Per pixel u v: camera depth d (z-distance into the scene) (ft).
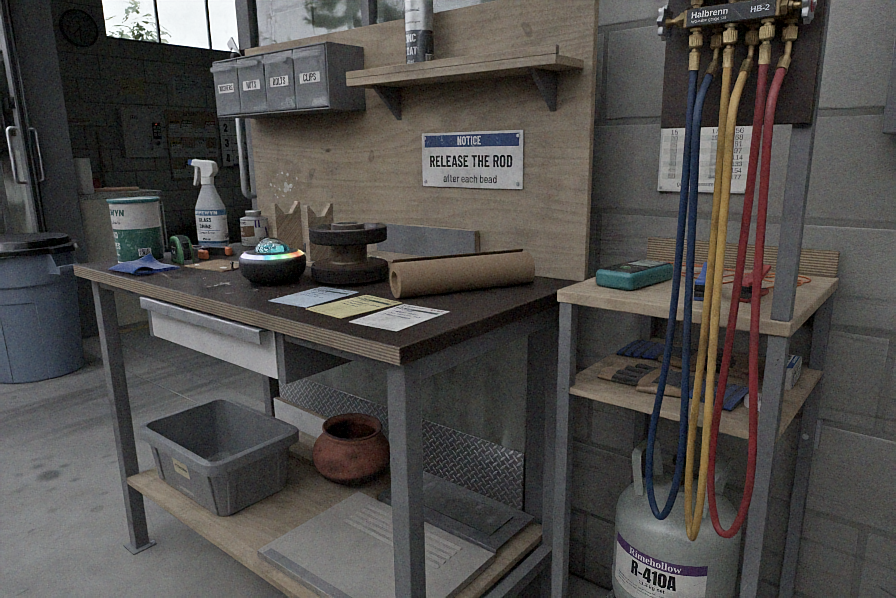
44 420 9.142
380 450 5.607
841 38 3.670
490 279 4.190
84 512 6.769
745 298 3.257
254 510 5.340
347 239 4.323
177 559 5.961
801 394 3.586
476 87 4.732
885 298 3.775
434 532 4.896
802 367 4.023
